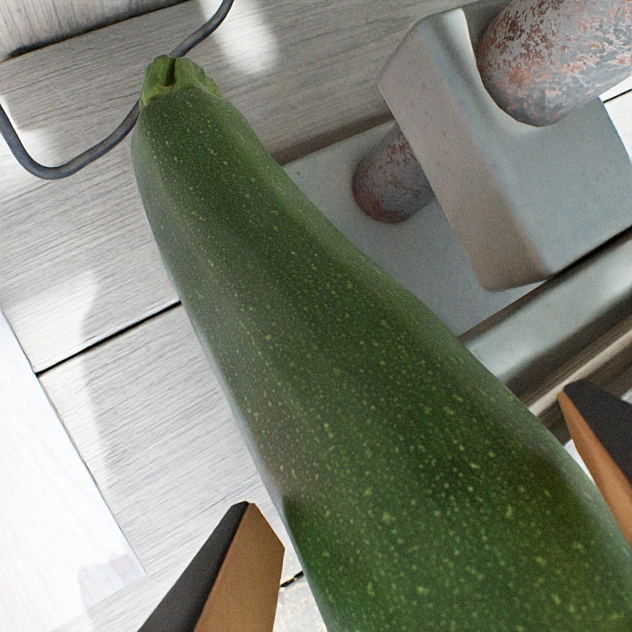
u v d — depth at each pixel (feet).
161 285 0.992
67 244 0.948
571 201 0.620
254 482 1.005
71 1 0.918
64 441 0.899
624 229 0.649
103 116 0.990
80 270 0.950
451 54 0.590
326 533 0.240
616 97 1.420
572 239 0.613
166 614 0.213
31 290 0.921
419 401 0.246
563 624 0.183
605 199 0.637
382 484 0.228
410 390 0.250
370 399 0.249
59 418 0.914
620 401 0.206
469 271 1.084
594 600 0.189
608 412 0.203
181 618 0.206
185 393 0.985
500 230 0.638
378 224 1.032
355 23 1.181
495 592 0.193
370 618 0.215
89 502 0.900
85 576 0.883
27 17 0.896
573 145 0.631
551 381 0.541
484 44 0.585
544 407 0.514
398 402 0.246
